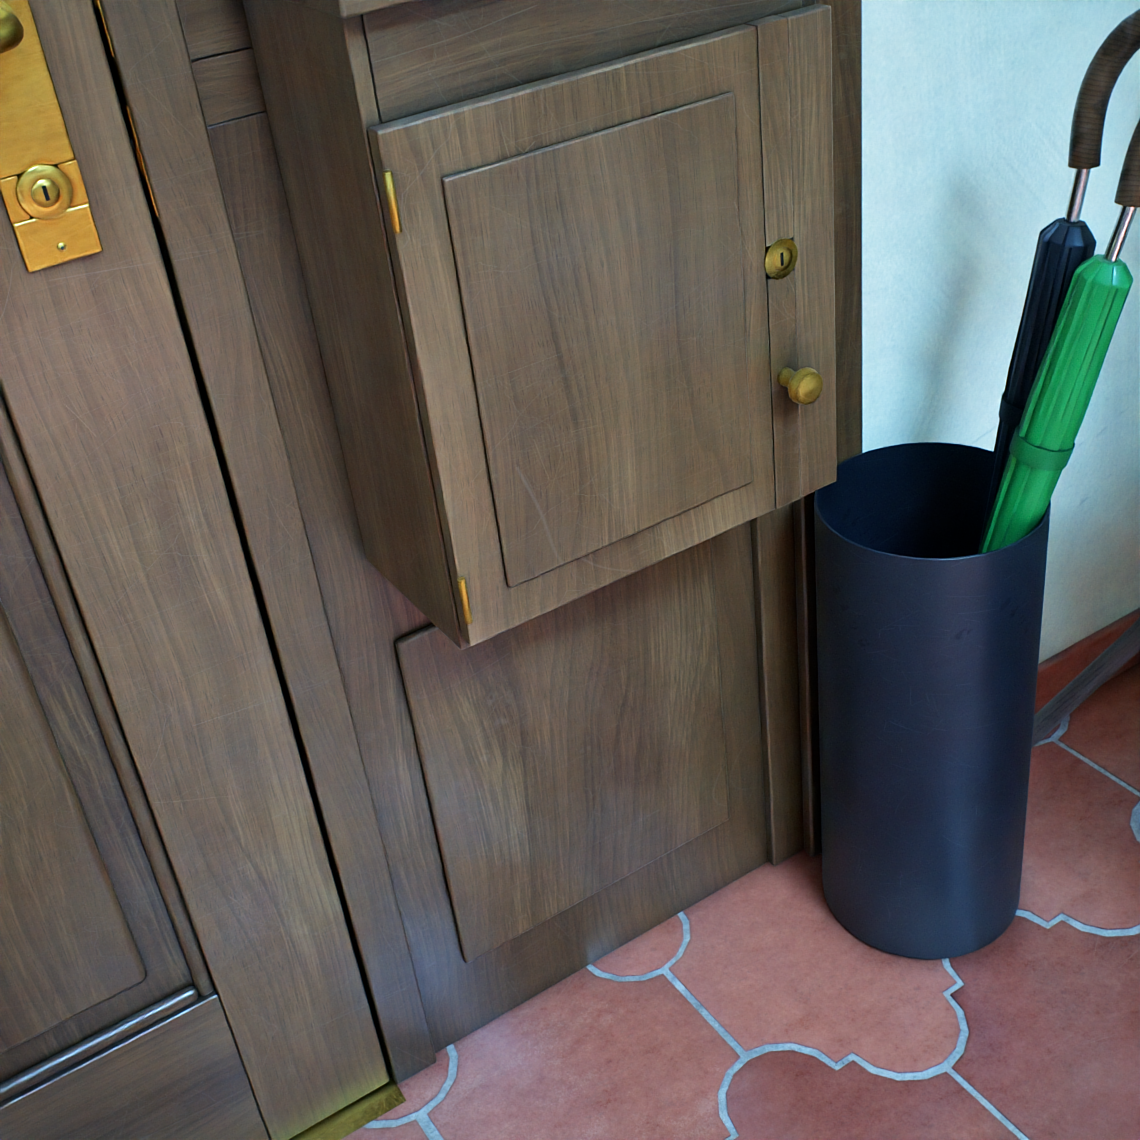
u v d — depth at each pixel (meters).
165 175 0.900
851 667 1.275
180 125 0.892
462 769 1.248
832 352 1.050
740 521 1.071
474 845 1.294
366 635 1.143
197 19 0.882
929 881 1.363
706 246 0.942
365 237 0.861
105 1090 1.180
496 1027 1.414
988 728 1.270
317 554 1.087
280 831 1.167
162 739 1.071
